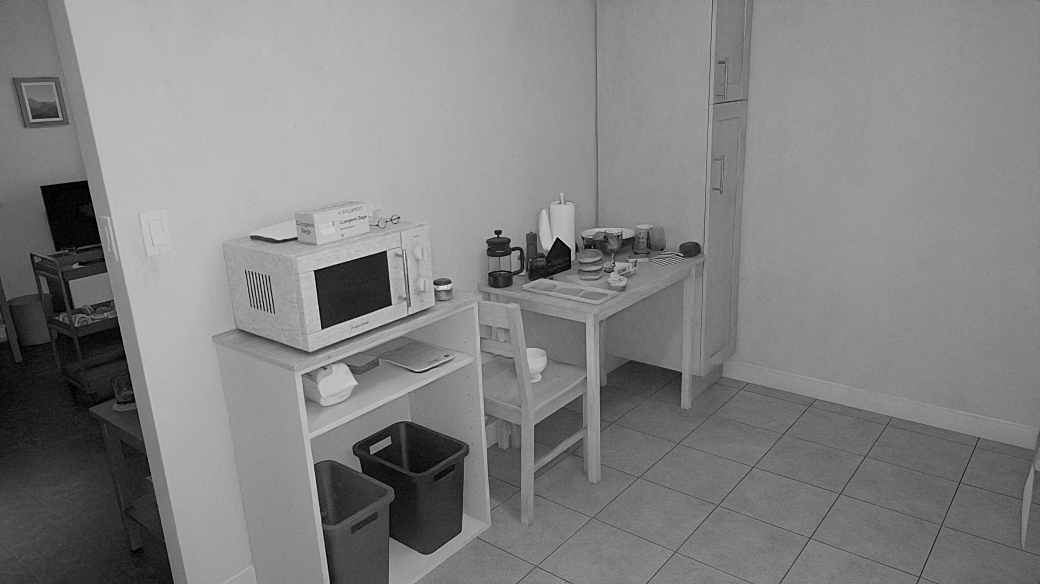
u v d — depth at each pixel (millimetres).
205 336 2107
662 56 3179
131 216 1899
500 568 2428
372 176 2487
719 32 3035
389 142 2522
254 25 2079
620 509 2720
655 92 3242
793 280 3468
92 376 3935
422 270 2182
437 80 2652
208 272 2084
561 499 2798
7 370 4324
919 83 2943
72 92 1815
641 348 3639
